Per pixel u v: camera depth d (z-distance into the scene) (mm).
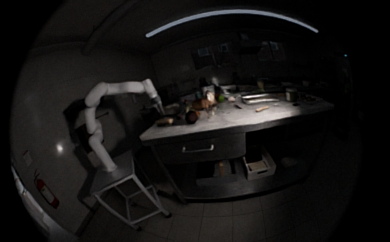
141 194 1239
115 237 593
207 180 922
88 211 790
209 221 746
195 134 529
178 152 609
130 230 720
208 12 1276
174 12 1190
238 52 2471
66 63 624
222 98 811
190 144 566
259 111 464
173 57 3163
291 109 370
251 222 583
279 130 1320
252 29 1774
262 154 1034
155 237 658
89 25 521
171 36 2277
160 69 3445
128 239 605
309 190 449
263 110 463
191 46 2871
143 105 2684
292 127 1194
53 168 492
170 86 3060
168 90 3132
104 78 1513
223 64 2799
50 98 491
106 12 504
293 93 410
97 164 1269
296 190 573
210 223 724
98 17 497
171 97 3217
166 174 774
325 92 1093
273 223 459
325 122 297
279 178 676
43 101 370
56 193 405
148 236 667
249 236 471
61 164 642
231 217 712
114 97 1797
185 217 846
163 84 3690
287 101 479
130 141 2141
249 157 1028
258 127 440
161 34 2003
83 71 1018
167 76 3523
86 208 784
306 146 922
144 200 1135
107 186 522
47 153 441
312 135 988
